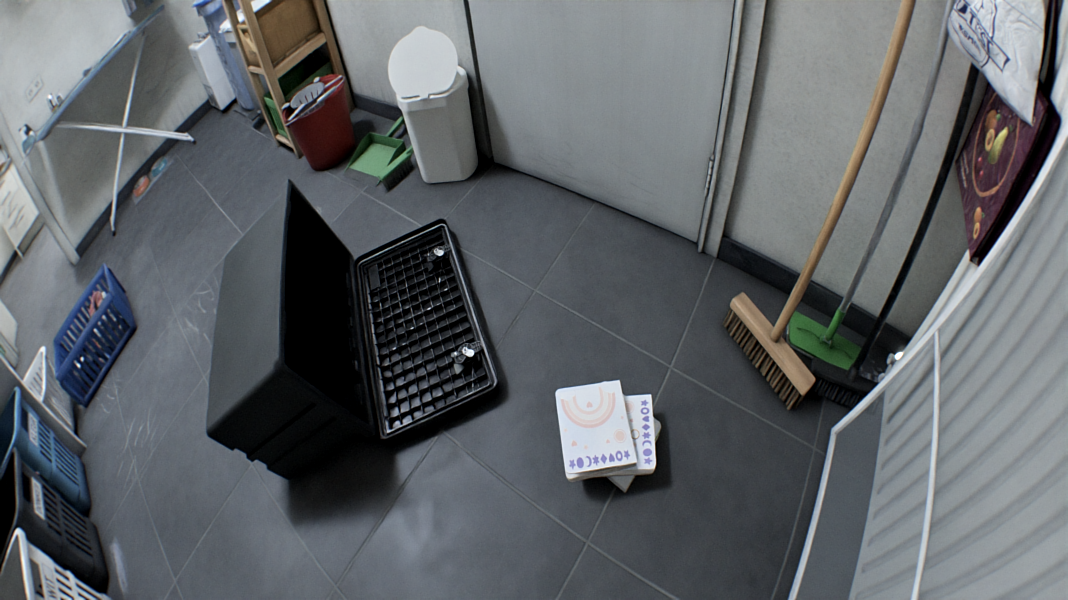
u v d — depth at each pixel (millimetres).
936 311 698
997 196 445
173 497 984
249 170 1955
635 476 976
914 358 658
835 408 985
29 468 605
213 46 2227
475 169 1662
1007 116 416
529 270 1359
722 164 1105
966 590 276
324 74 1903
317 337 1239
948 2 469
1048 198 297
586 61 1175
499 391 1139
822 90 818
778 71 867
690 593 808
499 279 1351
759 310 1189
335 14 1741
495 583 869
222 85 2404
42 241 2334
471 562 898
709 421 1027
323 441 974
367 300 1324
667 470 974
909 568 420
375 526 954
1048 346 260
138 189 2107
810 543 796
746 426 1004
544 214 1492
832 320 1027
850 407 977
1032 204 341
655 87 1103
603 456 911
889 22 618
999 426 331
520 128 1487
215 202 1848
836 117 829
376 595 859
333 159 1797
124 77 1882
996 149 453
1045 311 279
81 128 1540
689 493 935
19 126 1157
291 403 862
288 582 868
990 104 486
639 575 848
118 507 943
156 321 1425
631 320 1220
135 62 1828
